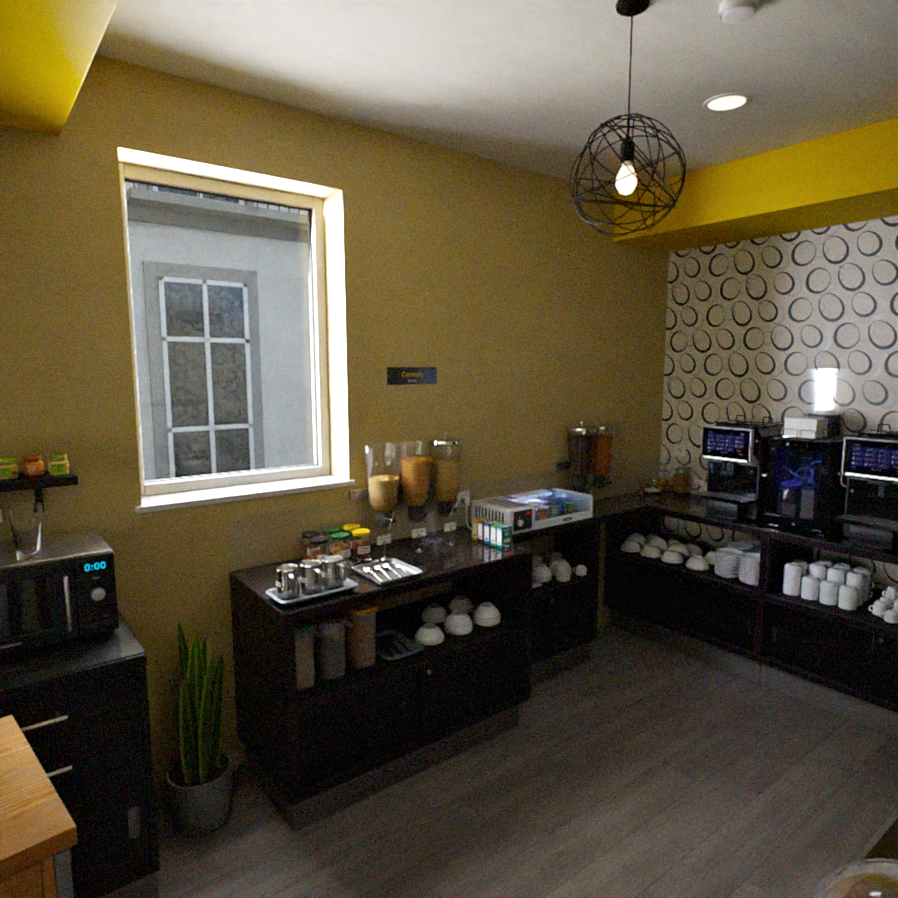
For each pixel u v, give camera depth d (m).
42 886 1.057
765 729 3.096
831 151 2.979
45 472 2.195
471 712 2.873
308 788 2.381
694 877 2.199
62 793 1.844
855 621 3.077
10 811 1.118
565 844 2.351
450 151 3.166
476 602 3.296
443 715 2.770
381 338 3.032
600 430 4.111
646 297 4.265
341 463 3.046
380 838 2.380
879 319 3.409
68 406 2.266
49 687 1.784
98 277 2.282
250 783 2.694
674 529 4.514
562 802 2.577
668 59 2.245
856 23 2.009
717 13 1.953
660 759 2.860
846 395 3.566
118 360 2.350
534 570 3.627
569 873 2.216
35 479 2.059
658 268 4.314
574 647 3.735
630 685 3.524
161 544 2.510
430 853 2.307
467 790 2.650
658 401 4.472
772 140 3.048
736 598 3.566
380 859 2.279
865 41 2.121
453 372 3.321
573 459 3.821
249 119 2.550
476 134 2.971
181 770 2.465
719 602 3.650
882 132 2.813
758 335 3.930
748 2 1.850
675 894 2.128
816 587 3.322
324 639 2.587
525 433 3.693
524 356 3.625
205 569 2.628
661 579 3.975
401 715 2.654
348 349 2.930
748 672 3.584
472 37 2.096
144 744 1.972
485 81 2.419
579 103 2.621
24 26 1.467
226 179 2.667
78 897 1.899
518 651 3.023
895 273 3.334
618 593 4.252
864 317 3.464
